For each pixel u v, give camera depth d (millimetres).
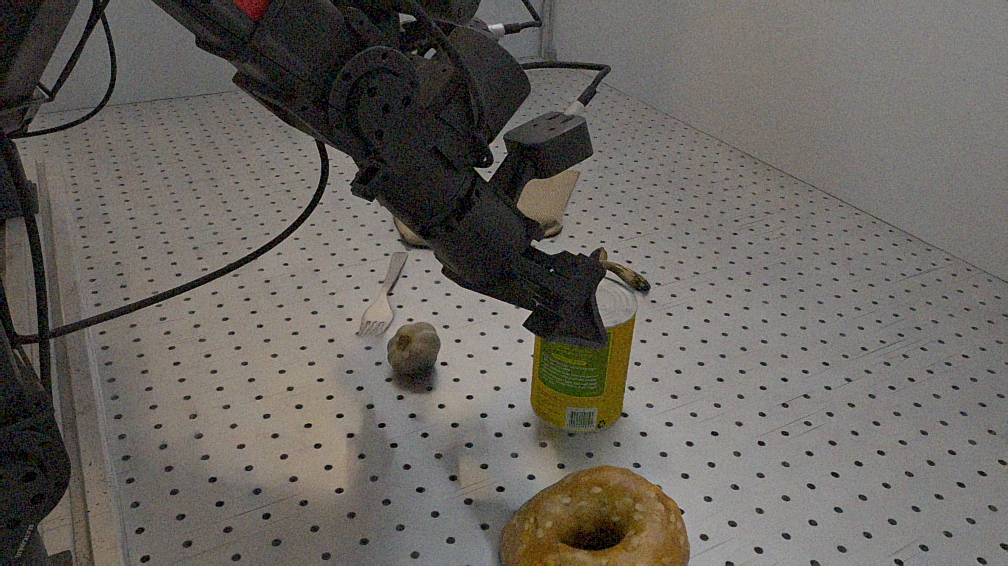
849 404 652
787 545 521
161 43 1191
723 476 574
